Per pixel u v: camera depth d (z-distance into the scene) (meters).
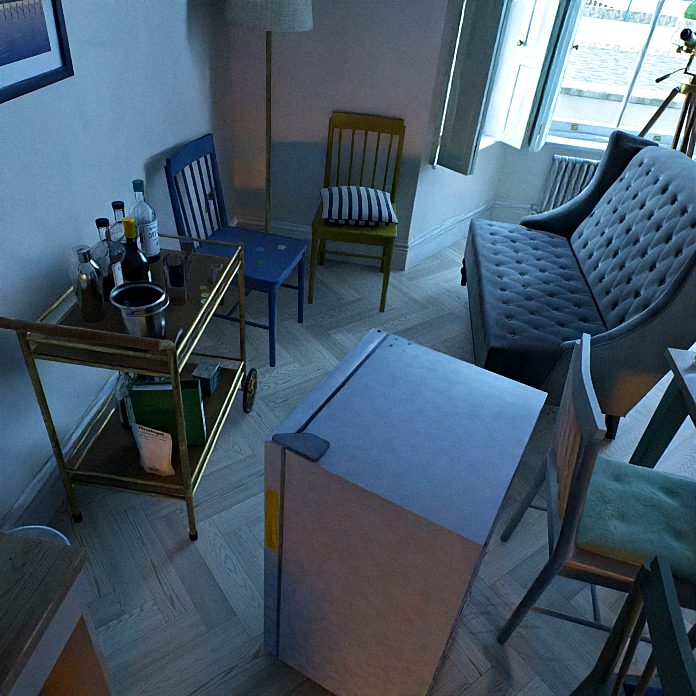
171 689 1.553
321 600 1.343
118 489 1.815
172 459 1.927
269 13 2.430
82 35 1.710
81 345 1.481
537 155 3.891
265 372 2.643
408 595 1.162
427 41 2.802
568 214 3.080
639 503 1.561
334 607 1.330
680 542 1.484
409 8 2.734
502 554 1.979
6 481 1.695
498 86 3.626
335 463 1.103
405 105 2.988
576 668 1.691
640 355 2.175
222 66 2.884
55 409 1.891
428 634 1.197
